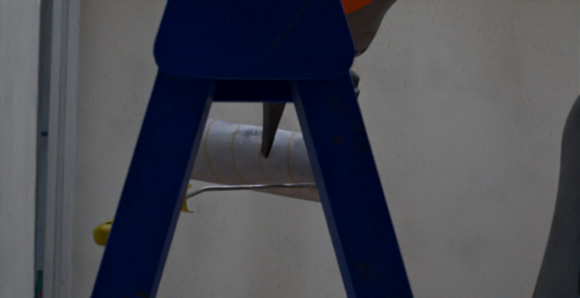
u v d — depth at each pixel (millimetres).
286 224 2626
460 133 2662
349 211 588
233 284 2610
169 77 597
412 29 2698
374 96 2686
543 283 1412
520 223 2655
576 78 2703
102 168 2642
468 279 2611
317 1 602
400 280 584
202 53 596
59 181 2575
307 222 2622
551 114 2692
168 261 2604
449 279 2604
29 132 2430
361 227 587
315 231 2620
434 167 2643
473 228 2631
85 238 2613
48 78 12200
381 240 587
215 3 600
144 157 590
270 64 596
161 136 592
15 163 2346
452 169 2646
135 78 2681
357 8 1910
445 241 2617
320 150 593
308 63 597
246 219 2637
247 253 2626
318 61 597
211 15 599
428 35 2694
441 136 2656
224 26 598
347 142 594
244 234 2631
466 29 2705
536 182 2669
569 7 2731
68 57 2611
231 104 2671
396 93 2677
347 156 593
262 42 598
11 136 2331
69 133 2583
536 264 2640
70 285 2556
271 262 2620
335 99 598
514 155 2679
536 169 2674
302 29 599
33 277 2488
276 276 2613
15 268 2318
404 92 2675
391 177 2648
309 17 600
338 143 594
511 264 2639
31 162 2515
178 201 593
